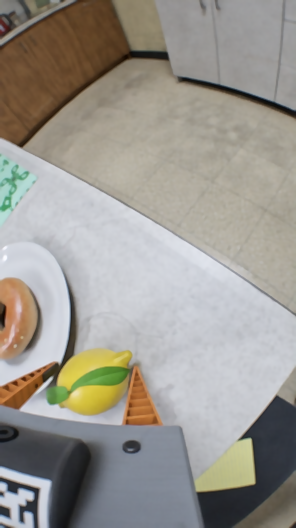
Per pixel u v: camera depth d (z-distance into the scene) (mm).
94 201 277
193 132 1209
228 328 204
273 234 951
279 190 998
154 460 57
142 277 236
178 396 197
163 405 197
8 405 104
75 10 945
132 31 1364
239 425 176
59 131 1534
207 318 211
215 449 174
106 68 1674
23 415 72
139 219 255
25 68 1094
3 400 102
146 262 239
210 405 188
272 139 1085
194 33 880
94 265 252
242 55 875
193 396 194
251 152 1089
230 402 185
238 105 1210
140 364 213
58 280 238
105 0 1002
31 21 796
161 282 230
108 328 229
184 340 210
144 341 218
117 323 228
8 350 209
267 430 391
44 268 254
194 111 1264
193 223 1049
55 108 1619
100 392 162
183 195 1101
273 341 191
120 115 1407
